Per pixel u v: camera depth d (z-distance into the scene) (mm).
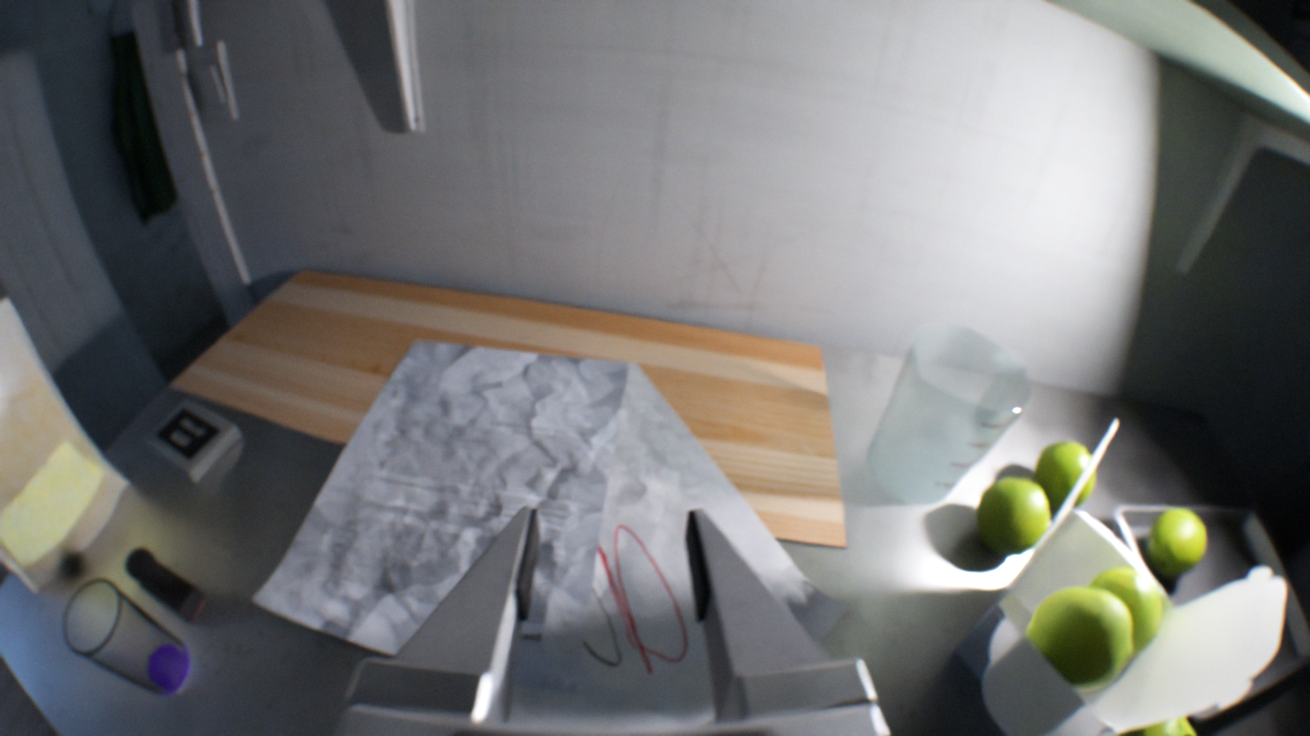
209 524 329
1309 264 335
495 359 529
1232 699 103
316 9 440
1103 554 272
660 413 482
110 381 1118
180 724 200
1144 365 521
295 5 437
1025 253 480
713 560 122
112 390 1128
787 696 79
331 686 255
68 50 887
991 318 541
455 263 638
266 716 226
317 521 353
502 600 105
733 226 541
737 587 113
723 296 599
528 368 521
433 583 328
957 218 478
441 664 85
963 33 364
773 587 346
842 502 412
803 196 503
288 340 529
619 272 604
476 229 600
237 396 448
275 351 511
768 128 466
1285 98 155
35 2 649
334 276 650
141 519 314
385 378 492
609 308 640
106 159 1227
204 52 470
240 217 651
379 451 416
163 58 472
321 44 468
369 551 341
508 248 610
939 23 364
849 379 546
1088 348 530
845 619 325
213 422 399
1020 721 194
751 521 390
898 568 359
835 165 475
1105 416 516
